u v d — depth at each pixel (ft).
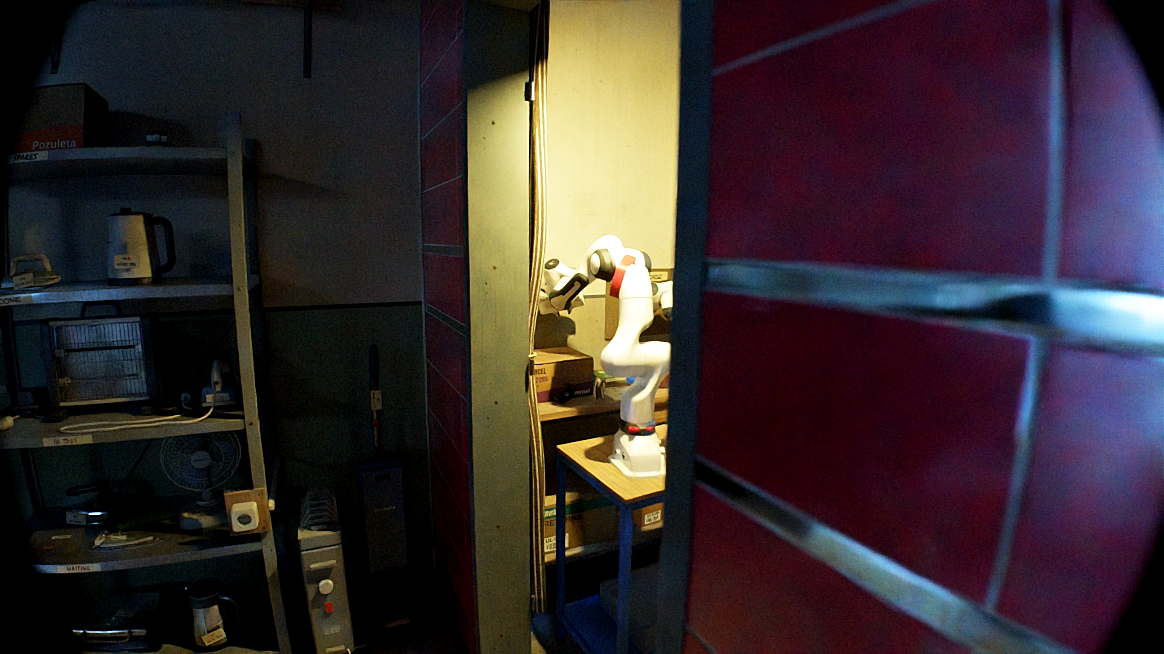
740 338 1.836
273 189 6.076
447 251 5.726
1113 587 0.867
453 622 6.710
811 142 1.524
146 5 5.094
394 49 6.479
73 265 5.151
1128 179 0.844
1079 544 0.945
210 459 5.356
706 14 1.850
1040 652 0.995
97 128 4.575
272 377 6.353
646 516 7.859
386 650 6.126
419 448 7.359
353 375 6.814
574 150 7.835
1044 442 1.017
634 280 5.451
